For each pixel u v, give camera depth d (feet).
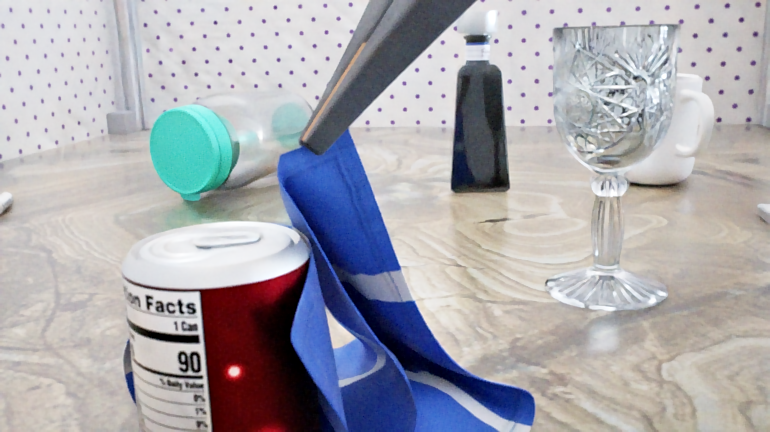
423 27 0.882
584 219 2.145
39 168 3.277
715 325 1.372
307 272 0.897
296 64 4.356
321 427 1.007
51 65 3.863
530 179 2.726
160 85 4.535
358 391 1.039
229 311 0.816
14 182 2.969
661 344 1.299
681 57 3.976
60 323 1.478
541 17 4.056
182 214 2.352
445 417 0.993
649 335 1.337
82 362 1.297
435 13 0.876
